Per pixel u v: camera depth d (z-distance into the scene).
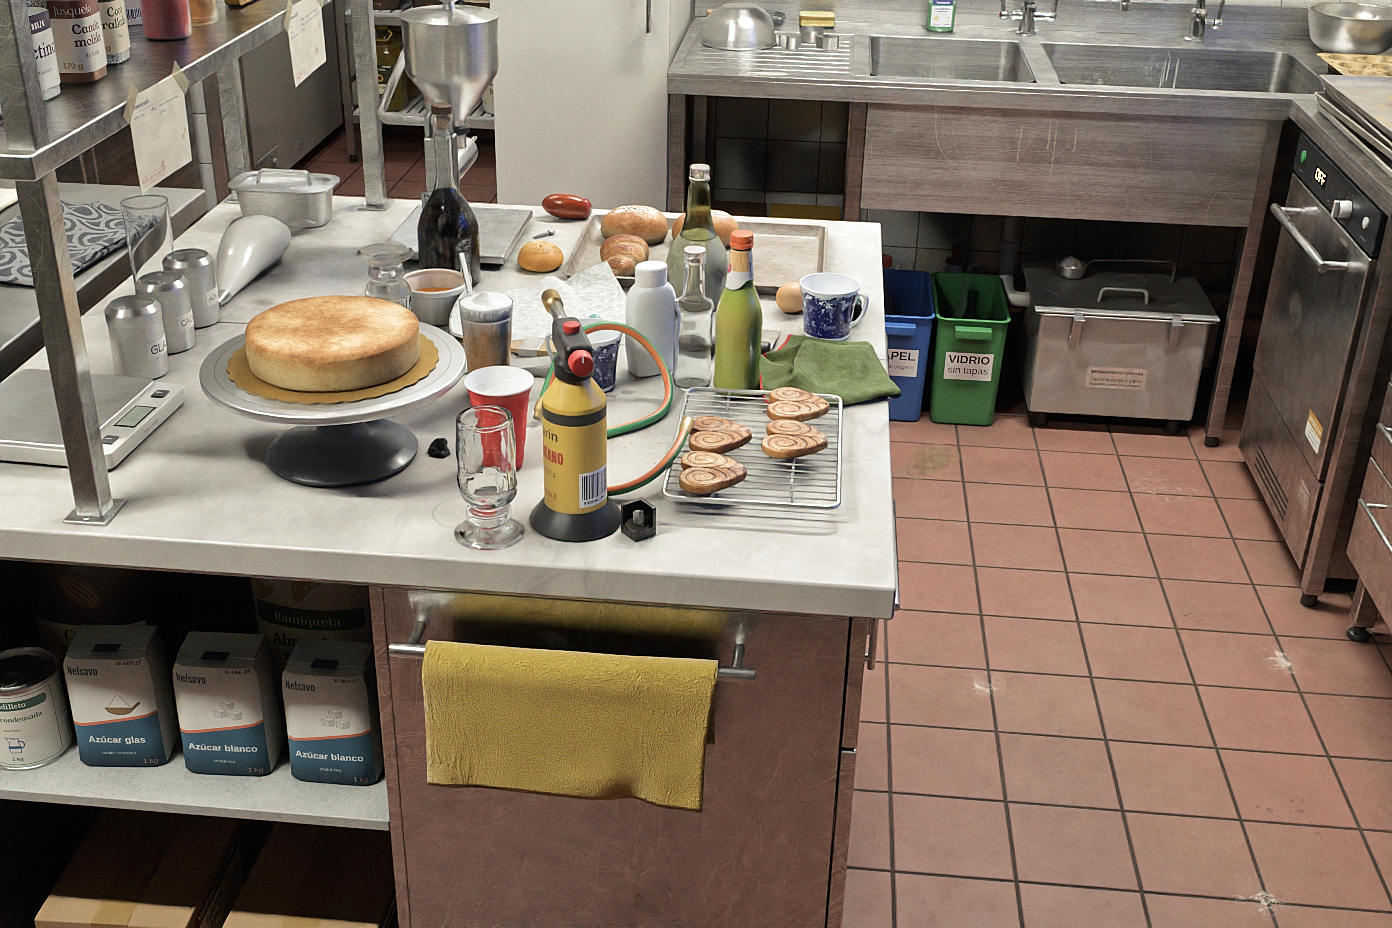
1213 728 2.859
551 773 1.663
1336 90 3.262
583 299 2.269
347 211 2.631
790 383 1.969
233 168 2.642
